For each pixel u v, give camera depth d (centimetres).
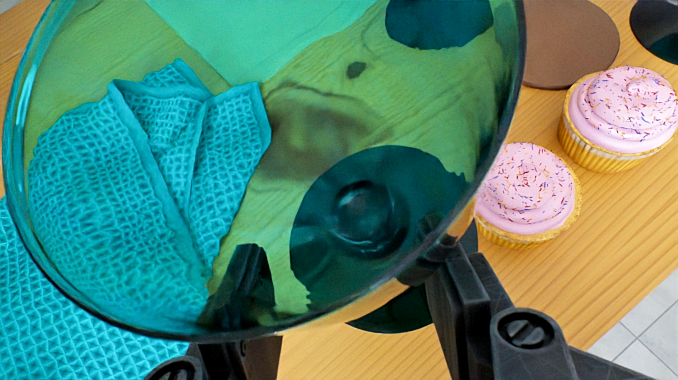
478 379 8.1
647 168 27.1
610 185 27.0
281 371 25.5
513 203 22.2
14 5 47.8
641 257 24.9
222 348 8.5
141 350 26.2
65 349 25.7
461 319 8.5
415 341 24.9
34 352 25.5
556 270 25.3
